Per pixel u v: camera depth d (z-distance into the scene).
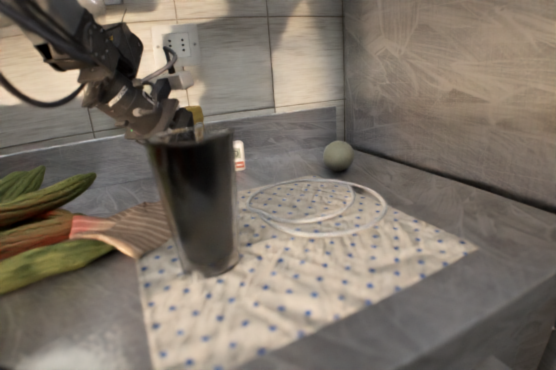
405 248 0.351
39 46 0.343
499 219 0.395
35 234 0.397
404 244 0.359
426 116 0.593
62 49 0.241
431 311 0.259
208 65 0.690
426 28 0.547
